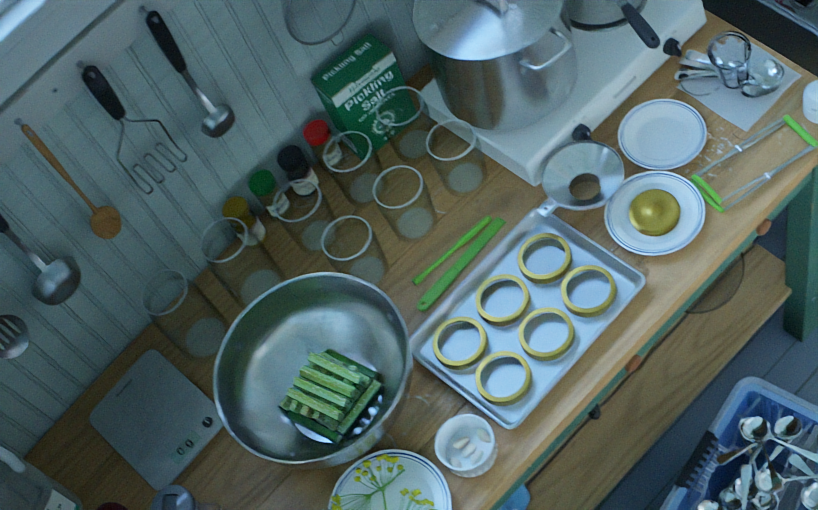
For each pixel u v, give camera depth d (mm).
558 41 1783
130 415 1788
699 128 1958
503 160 1920
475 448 1749
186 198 1780
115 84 1512
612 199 1909
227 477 1761
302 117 1893
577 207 1872
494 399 1774
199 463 1771
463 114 1868
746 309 2556
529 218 1897
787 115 1971
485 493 1739
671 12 1995
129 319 1834
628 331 1835
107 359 1843
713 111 1994
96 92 1434
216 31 1611
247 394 1764
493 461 1745
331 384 1747
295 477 1757
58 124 1467
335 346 1832
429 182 1958
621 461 2430
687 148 1948
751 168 1946
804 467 2273
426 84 2042
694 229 1882
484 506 1740
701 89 2012
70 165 1531
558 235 1882
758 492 2240
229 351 1727
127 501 1749
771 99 1998
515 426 1752
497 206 1934
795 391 2723
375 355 1819
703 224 1906
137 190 1677
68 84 1420
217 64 1656
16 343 1598
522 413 1785
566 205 1873
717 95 2006
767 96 2001
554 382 1777
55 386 1769
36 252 1571
